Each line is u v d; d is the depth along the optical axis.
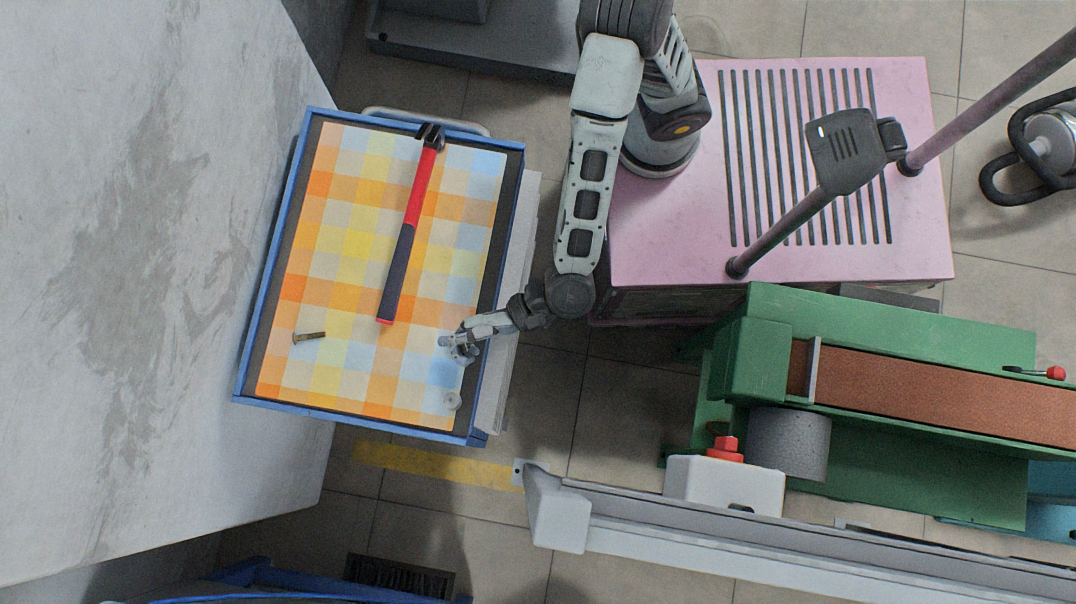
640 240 1.682
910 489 1.450
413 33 2.395
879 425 1.365
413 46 2.337
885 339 1.506
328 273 1.361
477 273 1.364
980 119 1.445
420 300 1.354
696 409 1.996
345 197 1.389
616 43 1.057
